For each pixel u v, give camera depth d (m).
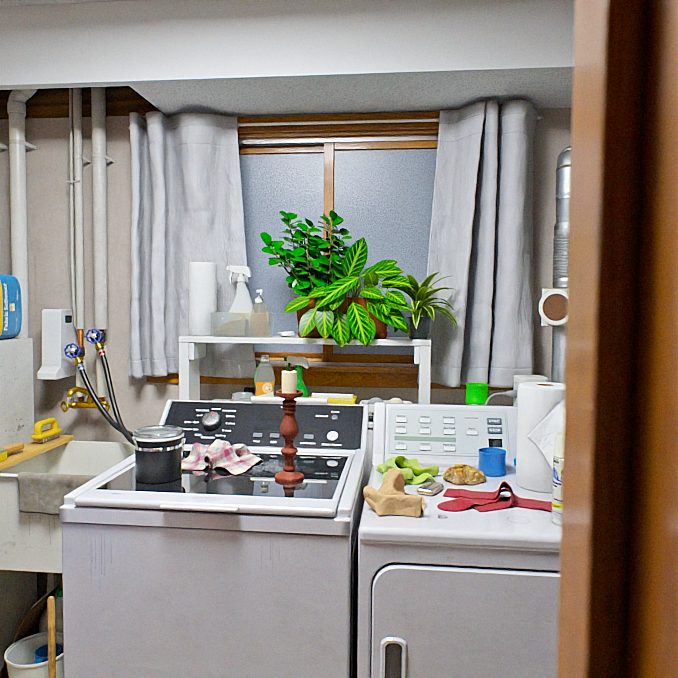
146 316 2.527
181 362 2.273
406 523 1.384
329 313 2.159
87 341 2.607
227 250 2.474
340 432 1.941
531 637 1.325
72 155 2.502
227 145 2.448
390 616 1.356
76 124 2.475
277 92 2.206
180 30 2.076
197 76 2.078
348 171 2.499
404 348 2.511
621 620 0.176
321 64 2.031
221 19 2.059
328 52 2.027
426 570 1.342
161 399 2.584
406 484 1.686
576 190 0.195
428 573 1.342
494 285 2.322
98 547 1.433
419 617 1.349
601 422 0.174
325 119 2.434
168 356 2.514
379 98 2.261
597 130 0.174
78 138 2.480
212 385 2.557
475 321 2.329
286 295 2.591
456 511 1.464
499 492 1.537
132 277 2.428
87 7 2.107
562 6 1.940
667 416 0.151
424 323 2.204
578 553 0.187
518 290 2.274
